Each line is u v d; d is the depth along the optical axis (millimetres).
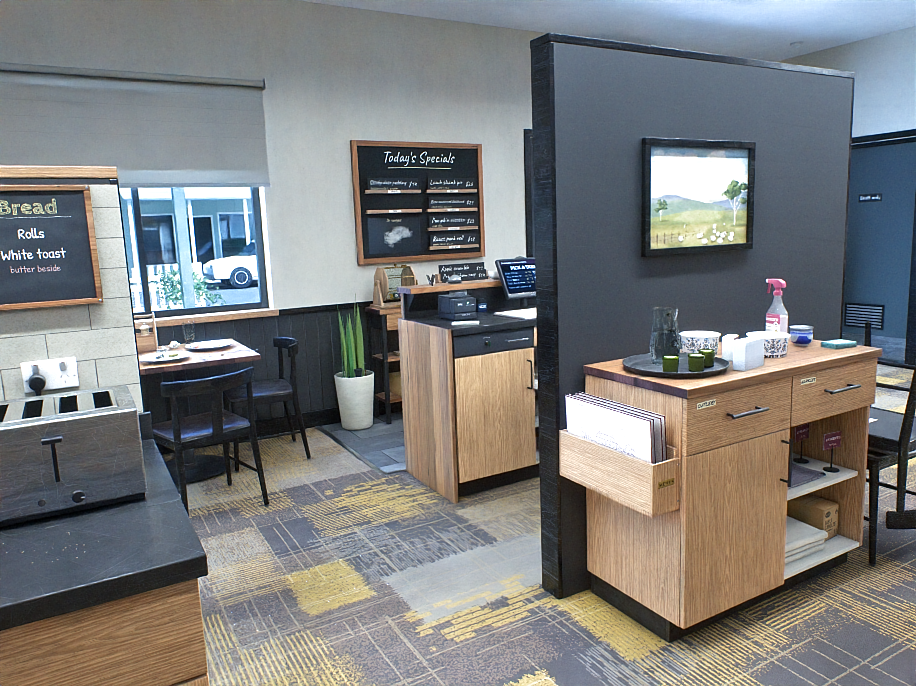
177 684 1149
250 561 3013
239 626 2513
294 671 2240
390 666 2246
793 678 2110
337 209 4981
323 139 4870
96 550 1154
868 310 6608
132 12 4191
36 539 1207
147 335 4214
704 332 2684
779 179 2951
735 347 2316
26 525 1269
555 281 2416
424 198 5291
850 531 2767
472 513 3427
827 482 2614
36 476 1267
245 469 4212
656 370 2349
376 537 3200
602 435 2309
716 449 2206
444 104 5307
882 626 2356
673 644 2303
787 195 2990
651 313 2666
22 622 1003
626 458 2199
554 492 2548
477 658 2270
